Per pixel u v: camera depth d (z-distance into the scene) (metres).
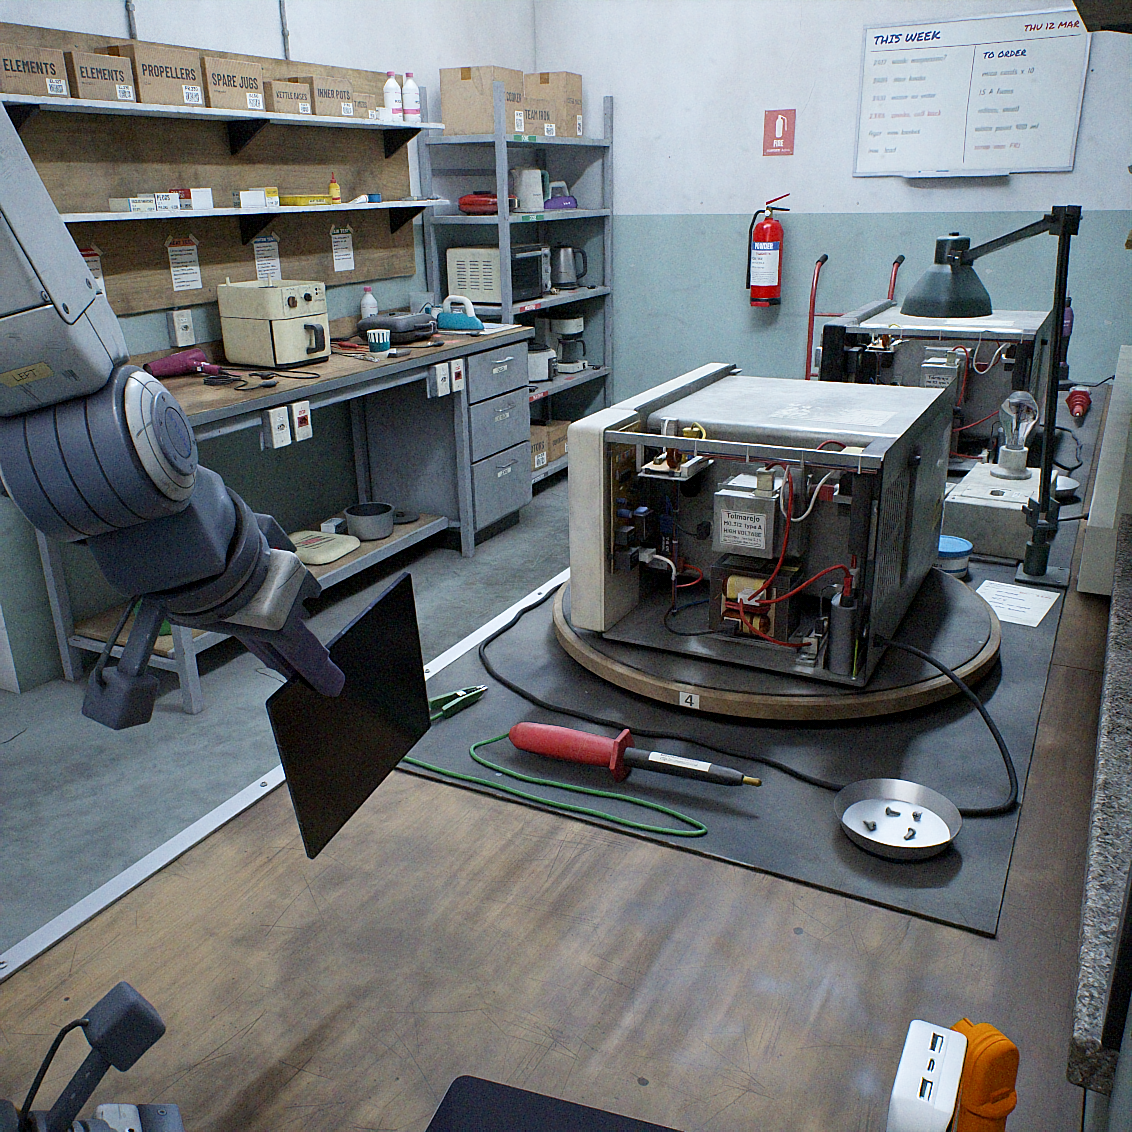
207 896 0.888
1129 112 4.311
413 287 4.754
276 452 4.121
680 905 0.864
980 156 4.595
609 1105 0.679
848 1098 0.681
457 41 4.786
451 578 4.153
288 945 0.828
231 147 3.674
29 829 2.574
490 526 4.603
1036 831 0.952
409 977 0.792
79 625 3.343
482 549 4.477
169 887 0.900
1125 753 0.788
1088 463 2.131
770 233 4.965
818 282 5.092
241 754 2.892
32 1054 0.730
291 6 3.863
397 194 4.530
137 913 0.869
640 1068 0.707
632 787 1.026
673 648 1.183
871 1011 0.751
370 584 4.108
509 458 4.530
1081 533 1.732
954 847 0.925
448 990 0.778
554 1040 0.731
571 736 1.050
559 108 5.099
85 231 3.222
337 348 4.039
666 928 0.838
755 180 5.079
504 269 4.615
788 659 1.148
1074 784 1.024
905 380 2.176
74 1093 0.448
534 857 0.929
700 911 0.856
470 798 1.020
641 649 1.218
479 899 0.876
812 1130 0.659
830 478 1.166
